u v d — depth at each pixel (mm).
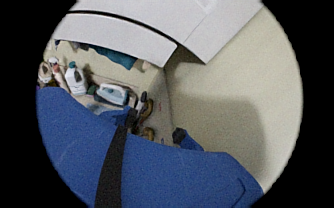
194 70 181
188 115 165
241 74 81
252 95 64
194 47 111
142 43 94
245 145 56
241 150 58
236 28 68
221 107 104
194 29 85
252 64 64
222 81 110
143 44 96
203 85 147
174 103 225
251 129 56
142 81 549
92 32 52
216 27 77
